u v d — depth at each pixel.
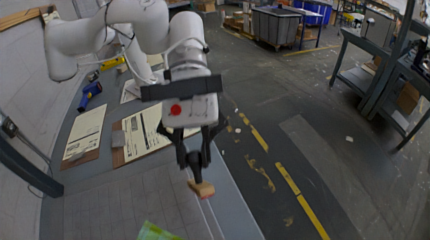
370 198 0.869
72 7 0.847
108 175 0.382
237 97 1.986
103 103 0.696
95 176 0.381
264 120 1.680
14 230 0.149
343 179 1.077
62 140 0.548
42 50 0.514
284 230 0.922
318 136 1.440
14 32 0.278
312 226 0.889
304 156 1.319
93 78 0.907
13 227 0.151
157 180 0.355
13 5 0.221
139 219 0.289
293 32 2.577
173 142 0.264
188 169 0.383
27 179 0.225
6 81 0.266
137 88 0.690
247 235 0.288
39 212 0.297
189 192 0.330
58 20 0.263
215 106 0.260
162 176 0.362
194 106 0.259
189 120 0.258
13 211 0.182
